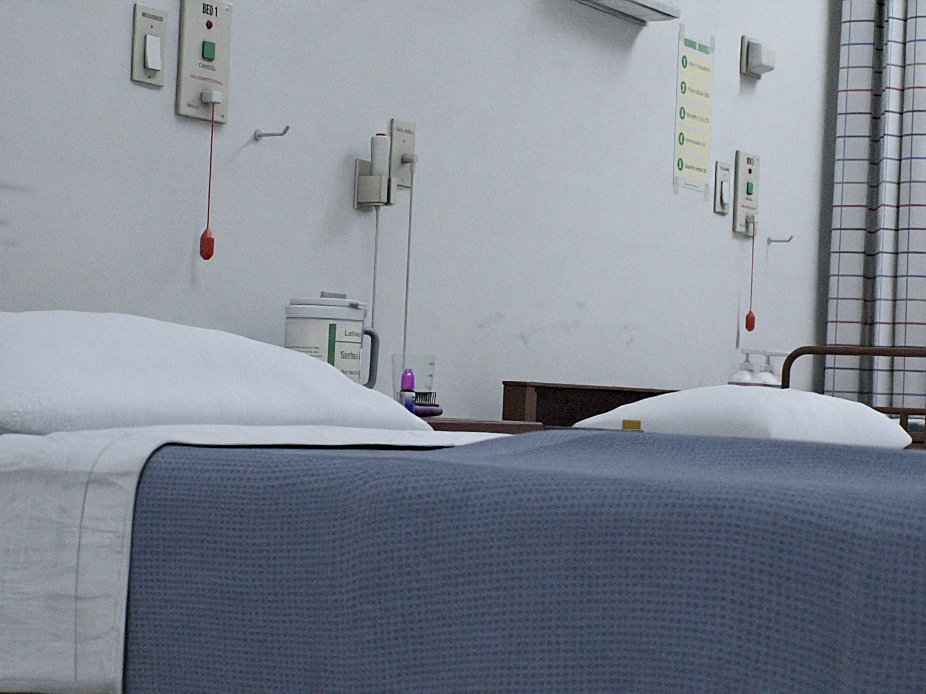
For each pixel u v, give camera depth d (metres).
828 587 1.467
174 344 2.316
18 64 2.872
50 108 2.926
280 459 1.775
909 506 1.456
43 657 1.858
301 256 3.424
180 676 1.787
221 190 3.247
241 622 1.755
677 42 4.549
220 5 3.216
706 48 4.666
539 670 1.581
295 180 3.406
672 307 4.556
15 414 2.008
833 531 1.474
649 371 4.471
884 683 1.420
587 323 4.238
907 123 5.093
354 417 2.490
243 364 2.397
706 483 1.557
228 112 3.257
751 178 4.856
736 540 1.510
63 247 2.954
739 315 4.845
